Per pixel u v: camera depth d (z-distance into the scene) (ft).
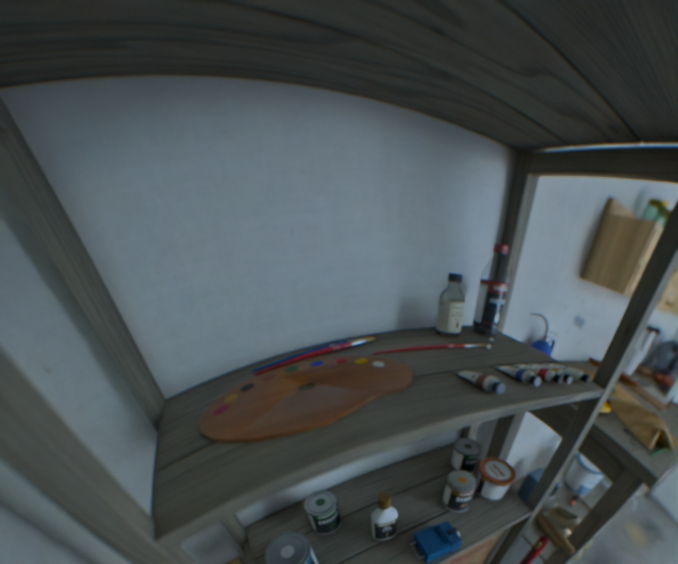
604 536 4.952
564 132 0.511
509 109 0.454
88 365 0.826
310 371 1.254
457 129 0.637
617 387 2.520
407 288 1.459
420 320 1.725
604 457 2.127
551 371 1.272
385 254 1.195
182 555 0.918
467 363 1.392
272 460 0.907
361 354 1.416
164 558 0.792
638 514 5.356
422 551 2.316
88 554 1.581
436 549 2.263
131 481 1.481
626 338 1.118
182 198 0.542
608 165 0.565
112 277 0.625
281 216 0.796
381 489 2.756
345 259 1.137
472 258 1.392
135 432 1.274
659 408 2.410
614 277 1.528
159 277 0.748
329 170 0.685
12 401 0.244
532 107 0.418
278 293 1.146
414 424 1.022
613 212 1.174
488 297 1.470
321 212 0.854
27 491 0.969
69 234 0.388
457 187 0.919
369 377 1.204
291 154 0.573
